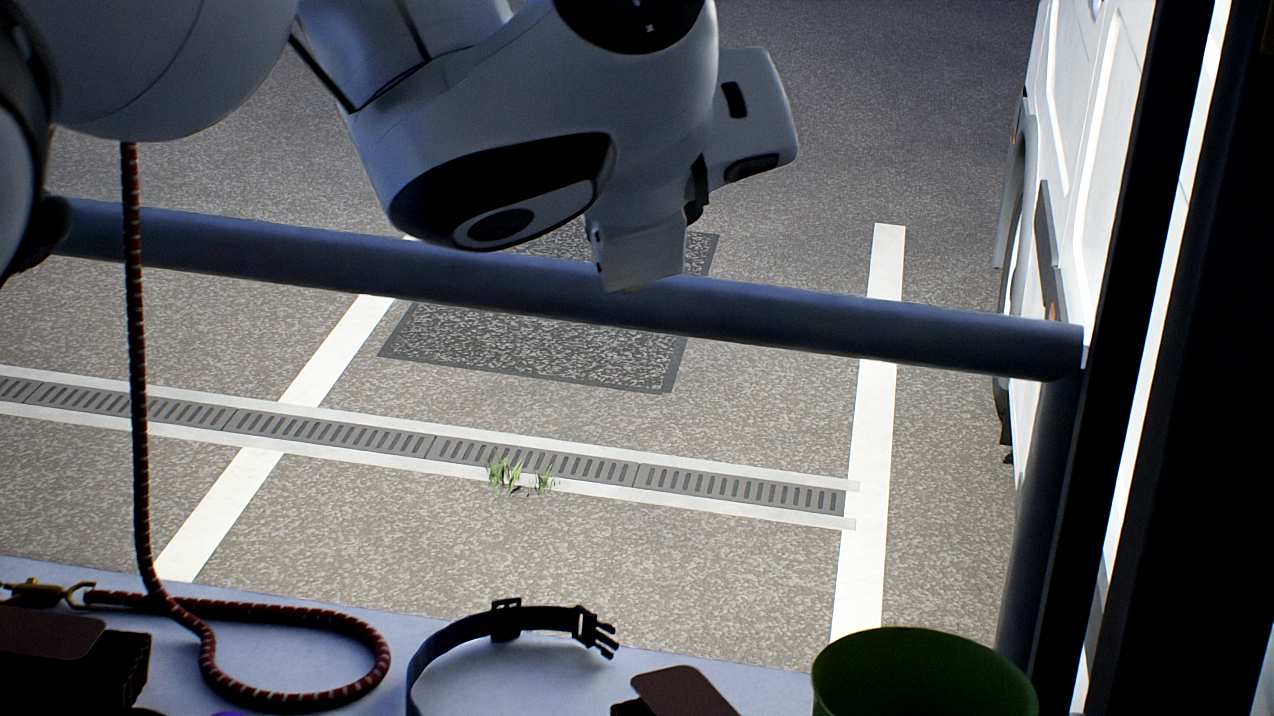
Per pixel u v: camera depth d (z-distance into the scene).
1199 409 1.125
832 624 3.921
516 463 4.460
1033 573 1.291
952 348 1.232
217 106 0.679
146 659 1.242
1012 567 1.304
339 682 1.273
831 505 4.393
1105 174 3.261
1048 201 4.061
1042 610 1.257
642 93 0.849
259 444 4.450
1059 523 1.228
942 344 1.232
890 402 4.934
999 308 5.077
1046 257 3.857
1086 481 1.205
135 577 1.373
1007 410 4.535
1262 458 1.132
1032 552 1.286
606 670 1.310
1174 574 1.172
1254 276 1.087
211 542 4.030
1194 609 1.180
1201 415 1.127
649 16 0.836
